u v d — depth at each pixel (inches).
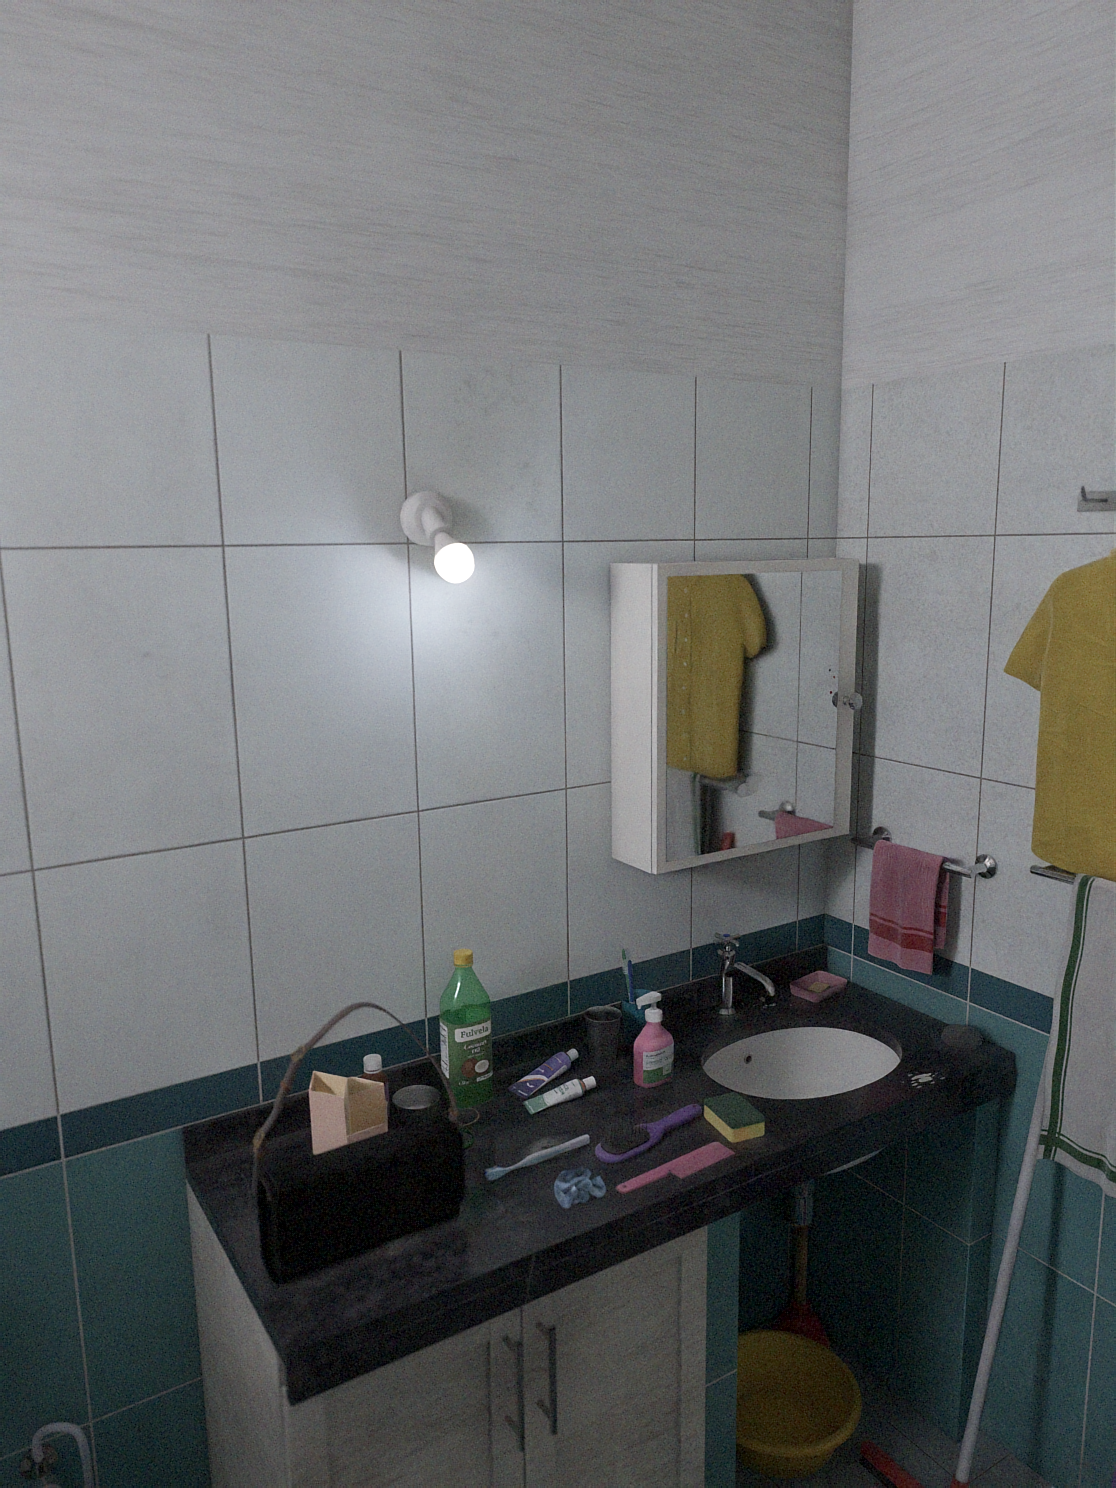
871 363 85.65
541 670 76.81
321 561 67.15
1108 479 70.23
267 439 64.32
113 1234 66.35
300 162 63.30
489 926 77.62
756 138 80.40
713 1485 71.28
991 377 76.56
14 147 55.70
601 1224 61.19
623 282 76.12
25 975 61.50
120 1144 65.78
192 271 61.07
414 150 66.82
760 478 84.95
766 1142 69.28
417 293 68.23
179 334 60.90
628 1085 76.82
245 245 62.35
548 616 76.47
